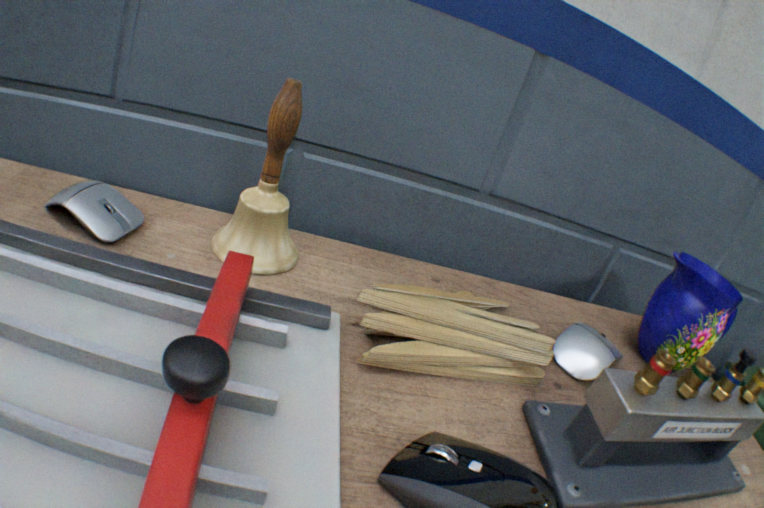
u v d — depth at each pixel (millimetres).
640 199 504
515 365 369
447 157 469
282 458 231
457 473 227
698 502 287
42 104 402
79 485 171
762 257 565
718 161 480
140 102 417
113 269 301
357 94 431
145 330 275
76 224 359
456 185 489
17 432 175
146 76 403
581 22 398
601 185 492
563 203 502
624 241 537
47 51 374
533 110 446
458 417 316
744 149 472
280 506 205
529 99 443
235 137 447
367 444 272
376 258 478
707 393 297
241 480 200
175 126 433
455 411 320
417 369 342
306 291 391
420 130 453
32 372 211
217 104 426
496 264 538
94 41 378
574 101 441
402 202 492
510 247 527
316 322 333
